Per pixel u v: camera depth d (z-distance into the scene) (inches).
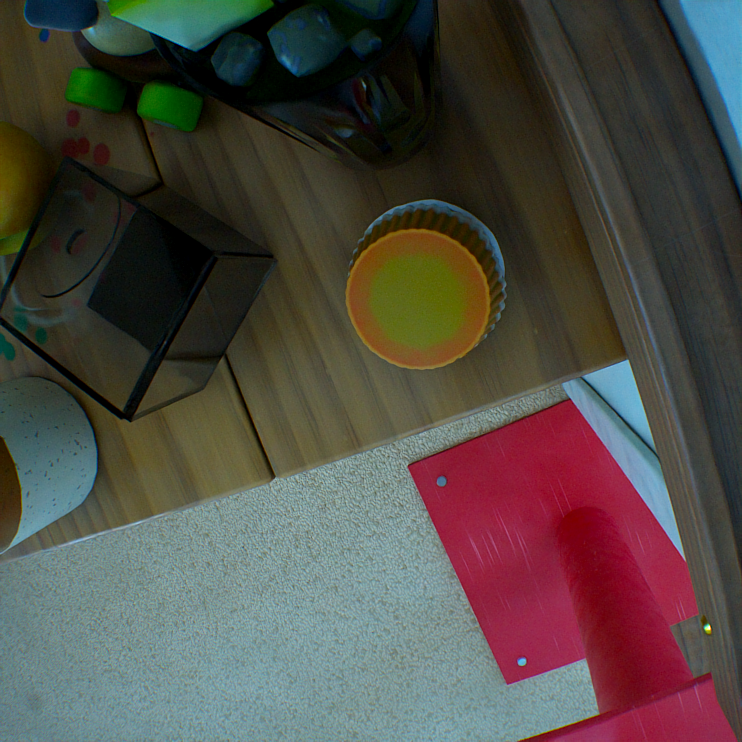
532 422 46.58
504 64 10.97
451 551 48.83
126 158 12.29
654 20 7.29
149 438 13.02
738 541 8.02
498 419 47.42
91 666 56.69
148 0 4.73
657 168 7.57
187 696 55.29
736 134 7.03
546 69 7.30
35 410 11.66
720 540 7.60
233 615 53.13
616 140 7.61
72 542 13.76
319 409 12.36
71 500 12.41
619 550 39.01
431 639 50.64
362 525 50.15
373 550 50.30
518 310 11.55
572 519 45.65
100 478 13.35
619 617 30.96
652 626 29.54
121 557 54.13
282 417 12.50
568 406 46.02
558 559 47.65
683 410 7.47
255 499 51.24
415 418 12.10
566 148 8.12
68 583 55.59
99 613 55.49
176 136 12.07
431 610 50.28
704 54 6.92
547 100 8.01
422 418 12.08
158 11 4.96
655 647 27.54
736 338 7.69
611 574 35.63
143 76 11.06
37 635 57.32
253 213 12.05
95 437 13.23
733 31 5.97
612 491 46.33
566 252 11.28
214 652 54.02
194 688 55.01
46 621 56.81
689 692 17.98
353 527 50.29
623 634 29.36
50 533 13.79
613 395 26.28
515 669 49.42
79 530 13.64
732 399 7.80
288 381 12.38
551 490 47.03
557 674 49.45
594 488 46.51
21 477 10.53
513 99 11.04
